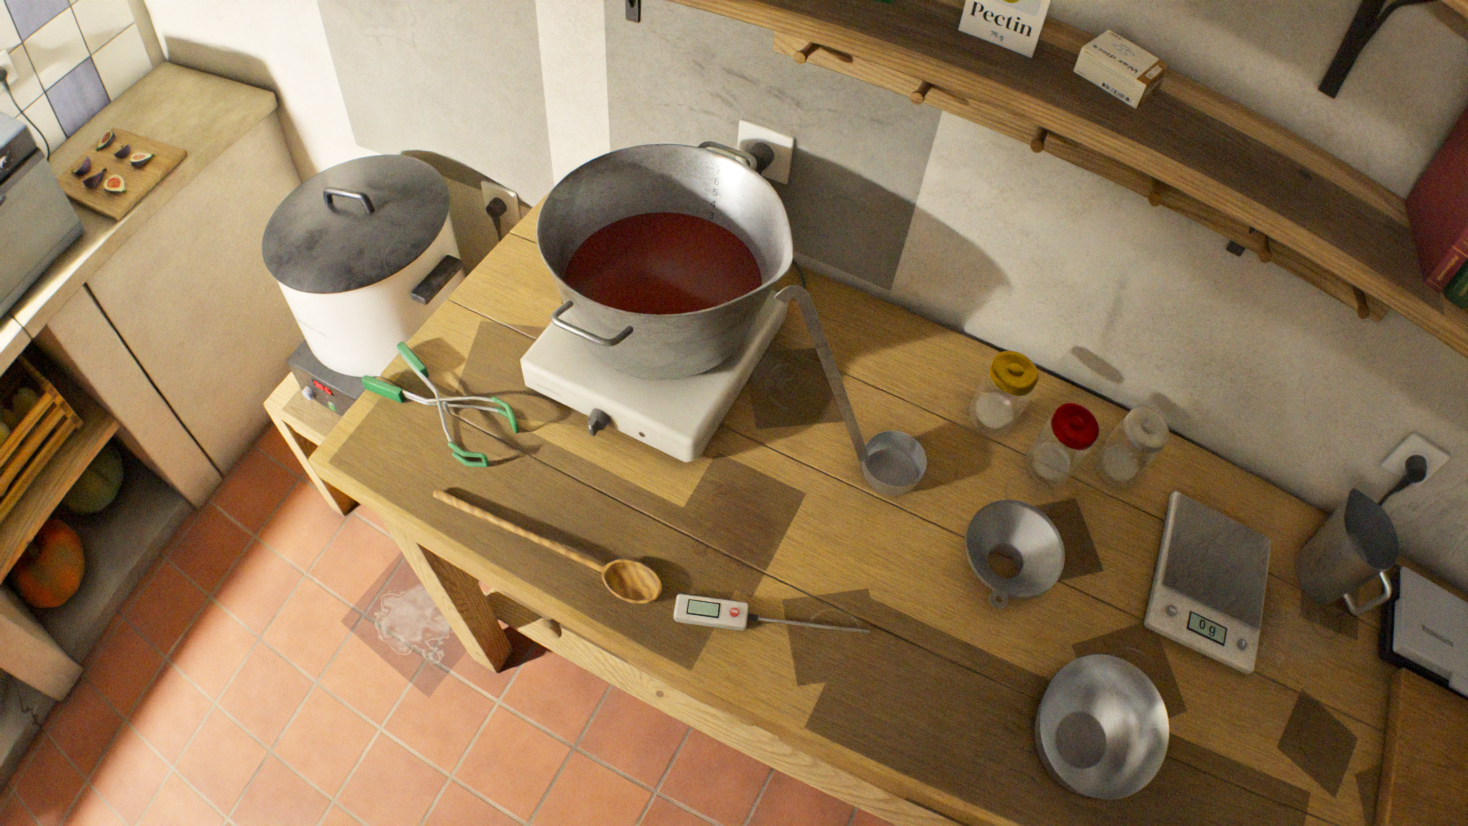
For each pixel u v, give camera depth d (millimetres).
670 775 1665
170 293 1575
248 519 1917
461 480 1031
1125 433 1015
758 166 1129
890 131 1023
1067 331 1124
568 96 1235
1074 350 1143
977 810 837
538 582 962
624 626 939
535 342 1086
